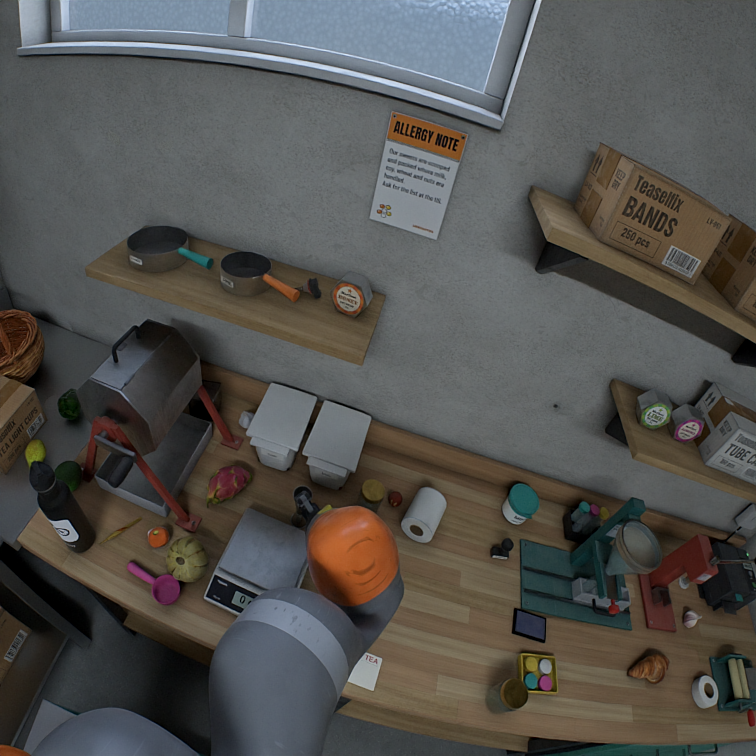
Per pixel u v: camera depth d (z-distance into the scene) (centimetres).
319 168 77.7
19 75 72.3
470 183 73.1
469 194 74.5
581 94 58.3
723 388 77.4
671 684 82.3
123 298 111.2
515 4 58.8
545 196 65.8
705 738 71.5
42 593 138.0
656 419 77.9
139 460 78.9
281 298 82.4
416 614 88.4
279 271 89.6
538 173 68.7
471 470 118.7
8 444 84.5
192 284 79.6
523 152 67.2
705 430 77.9
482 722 73.2
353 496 107.5
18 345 112.4
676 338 80.3
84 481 90.9
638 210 50.5
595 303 81.1
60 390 107.5
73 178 89.0
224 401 120.1
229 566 82.6
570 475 114.1
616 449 104.0
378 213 80.3
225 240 92.5
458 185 73.9
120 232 96.9
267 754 26.6
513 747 123.6
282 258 92.4
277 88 69.1
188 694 130.7
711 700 76.5
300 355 109.3
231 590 80.6
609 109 58.3
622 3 47.2
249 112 72.9
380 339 100.3
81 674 122.8
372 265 88.6
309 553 52.1
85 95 74.6
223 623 77.9
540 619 91.1
